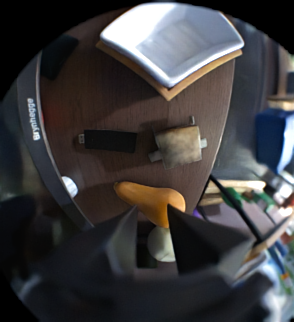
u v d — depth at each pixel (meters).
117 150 0.106
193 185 0.170
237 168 0.835
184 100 0.084
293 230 0.194
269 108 0.391
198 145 0.096
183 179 0.159
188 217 0.057
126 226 0.053
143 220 0.223
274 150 0.462
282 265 0.110
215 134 0.114
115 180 0.143
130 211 0.068
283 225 0.210
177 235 0.062
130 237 0.059
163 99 0.082
